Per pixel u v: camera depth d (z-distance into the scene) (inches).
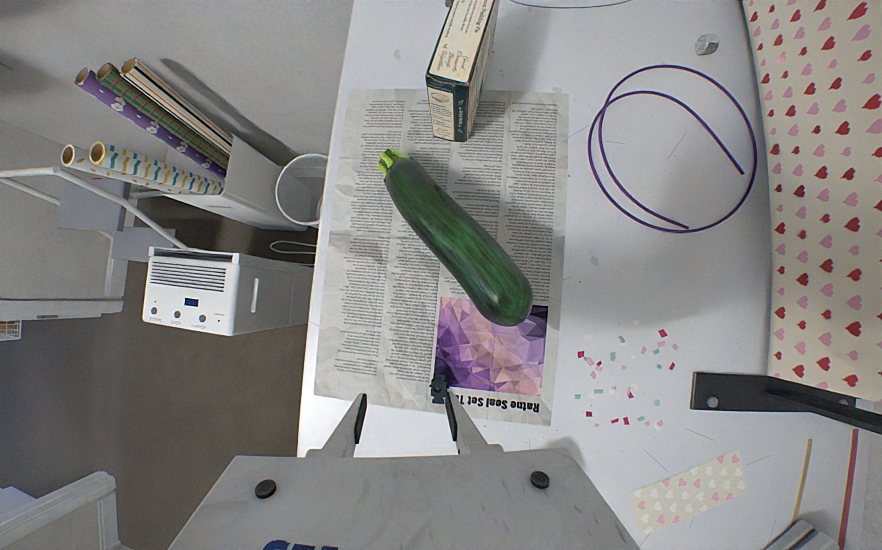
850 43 5.97
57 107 29.93
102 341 53.23
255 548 2.49
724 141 10.20
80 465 52.10
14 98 27.44
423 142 11.47
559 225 10.66
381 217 11.42
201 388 49.83
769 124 8.70
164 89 23.13
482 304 7.80
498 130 11.18
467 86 7.96
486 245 8.07
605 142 10.73
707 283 9.93
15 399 55.72
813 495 8.74
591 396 10.10
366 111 11.84
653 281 10.17
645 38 10.83
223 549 2.43
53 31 18.79
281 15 19.00
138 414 51.06
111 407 51.94
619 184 10.43
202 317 29.12
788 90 7.89
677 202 10.26
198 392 49.84
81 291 45.78
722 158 10.17
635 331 10.12
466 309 10.81
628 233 10.39
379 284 11.24
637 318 10.14
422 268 11.10
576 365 10.26
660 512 9.47
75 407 53.13
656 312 10.08
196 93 28.33
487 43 8.73
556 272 10.55
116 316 53.18
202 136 29.06
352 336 11.20
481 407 10.48
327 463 3.67
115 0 16.79
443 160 11.32
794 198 7.87
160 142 40.15
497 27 11.55
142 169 23.30
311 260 49.18
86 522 44.59
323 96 28.42
